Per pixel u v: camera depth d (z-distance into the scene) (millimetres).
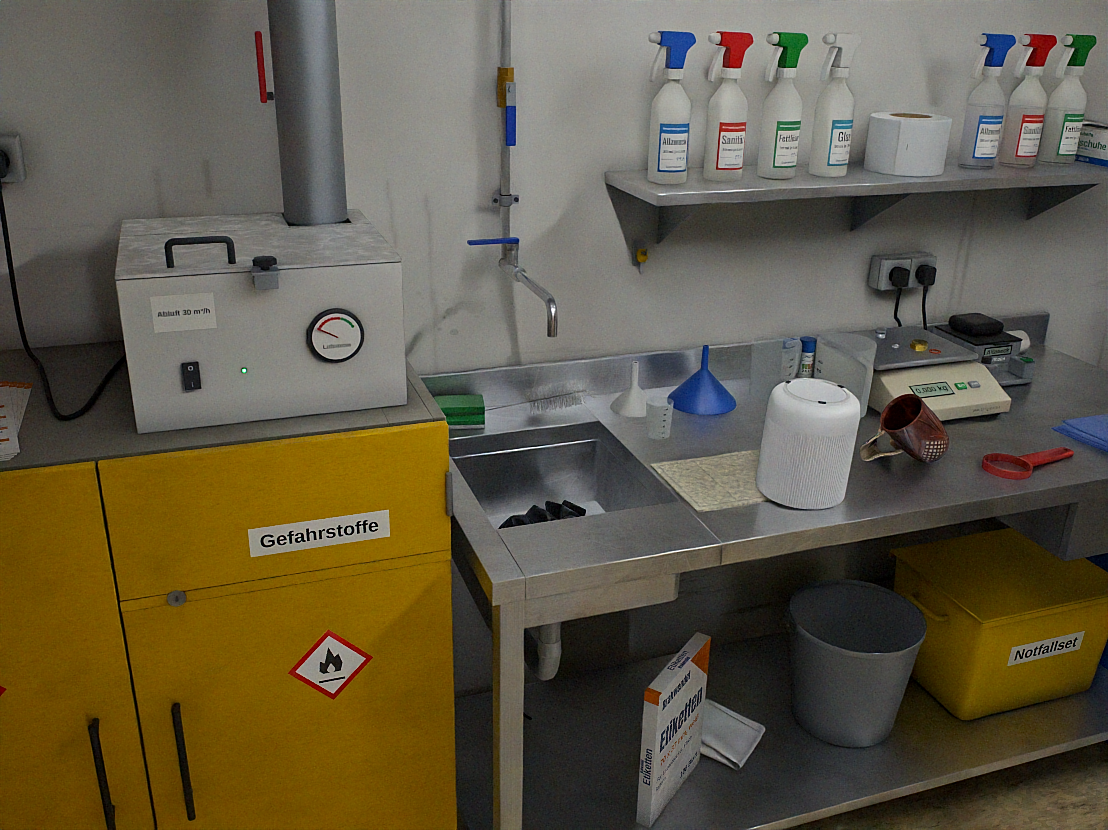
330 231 1617
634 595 1750
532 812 1981
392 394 1544
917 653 2124
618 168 2007
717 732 2146
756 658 2453
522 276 1853
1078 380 2308
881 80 2132
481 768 2089
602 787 2047
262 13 1695
